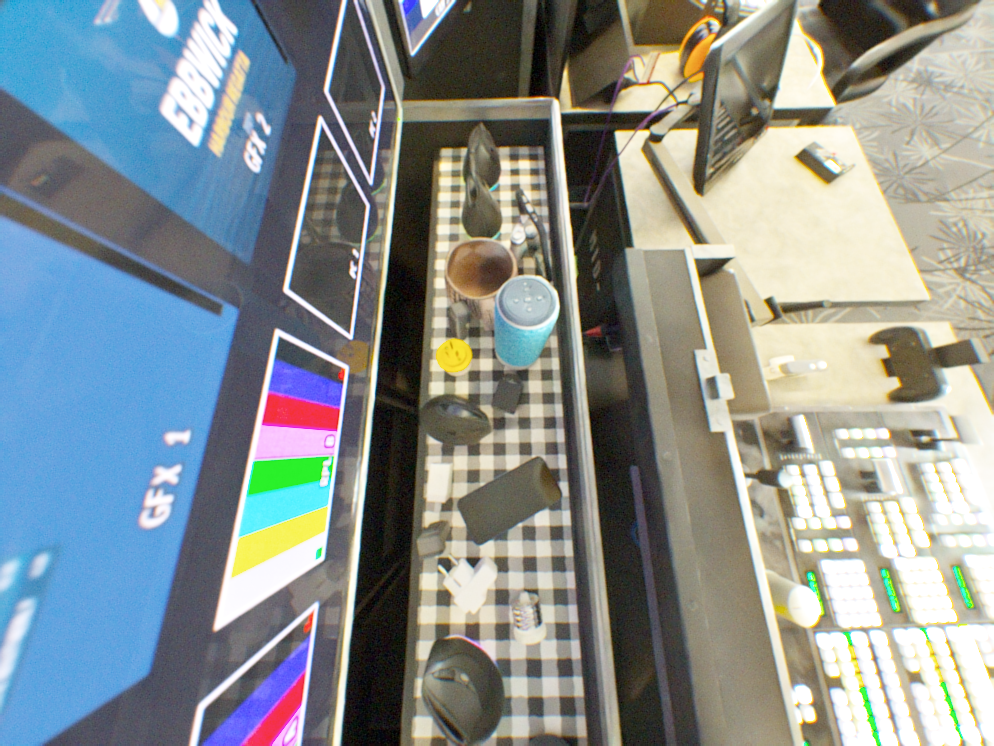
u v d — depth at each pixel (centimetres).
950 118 175.8
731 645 25.6
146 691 11.9
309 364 22.5
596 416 48.3
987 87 182.4
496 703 34.7
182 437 13.4
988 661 43.2
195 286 14.1
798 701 40.7
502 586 40.9
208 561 14.5
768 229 67.6
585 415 39.4
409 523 105.7
